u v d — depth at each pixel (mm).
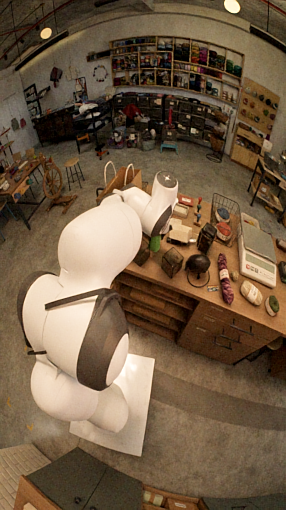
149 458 1155
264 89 1499
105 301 204
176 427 1256
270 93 1469
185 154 3191
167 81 2394
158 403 1357
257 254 766
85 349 183
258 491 801
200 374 1431
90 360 182
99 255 212
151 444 1209
